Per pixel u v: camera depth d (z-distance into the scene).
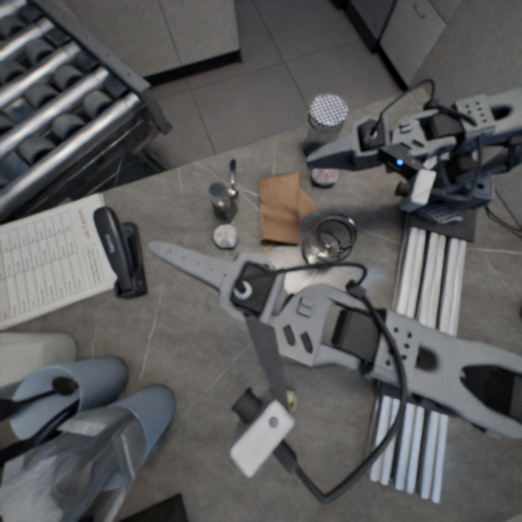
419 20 1.365
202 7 1.371
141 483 0.377
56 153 0.707
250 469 0.112
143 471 0.381
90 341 0.428
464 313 0.443
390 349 0.158
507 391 0.163
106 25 1.291
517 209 1.241
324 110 0.414
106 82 0.777
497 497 0.375
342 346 0.159
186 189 0.502
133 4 1.254
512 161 0.263
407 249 0.443
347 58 1.778
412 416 0.379
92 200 0.489
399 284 0.435
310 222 0.485
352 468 0.383
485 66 1.151
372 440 0.382
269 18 1.873
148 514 0.350
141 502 0.371
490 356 0.163
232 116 1.646
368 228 0.483
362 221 0.486
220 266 0.148
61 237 0.471
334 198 0.499
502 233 0.482
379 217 0.489
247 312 0.146
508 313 0.443
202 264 0.146
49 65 0.771
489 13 1.068
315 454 0.387
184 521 0.355
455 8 1.181
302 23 1.862
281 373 0.130
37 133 0.742
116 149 0.817
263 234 0.436
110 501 0.371
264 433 0.117
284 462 0.119
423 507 0.371
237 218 0.487
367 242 0.476
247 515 0.368
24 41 0.790
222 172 0.512
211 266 0.147
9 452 0.270
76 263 0.459
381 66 1.761
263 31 1.840
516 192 1.218
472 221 0.448
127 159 1.560
